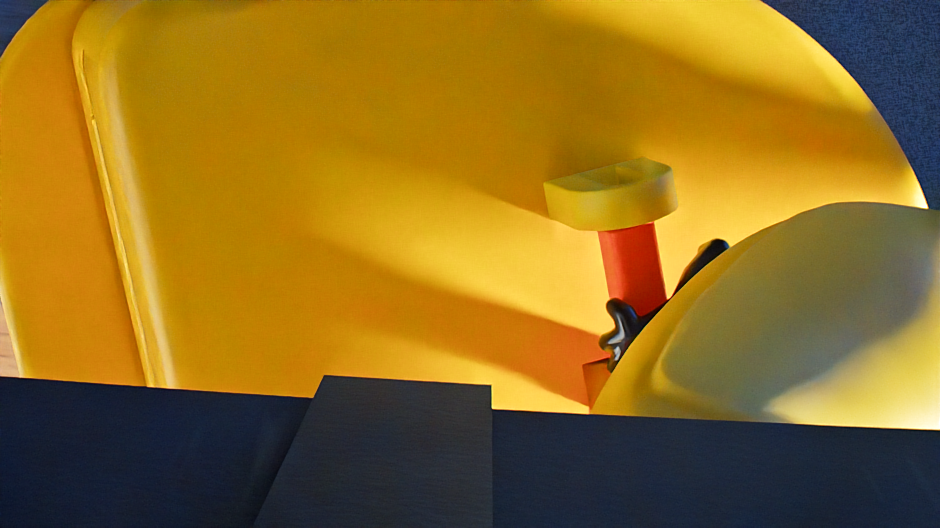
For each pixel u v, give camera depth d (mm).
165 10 155
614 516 66
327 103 158
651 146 165
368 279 161
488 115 162
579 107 163
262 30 157
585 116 164
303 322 160
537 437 74
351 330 161
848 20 817
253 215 158
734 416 121
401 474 62
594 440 74
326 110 159
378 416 71
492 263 163
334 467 63
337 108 159
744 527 65
